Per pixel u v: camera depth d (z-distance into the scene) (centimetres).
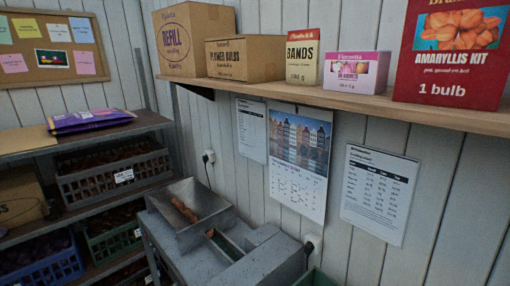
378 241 81.0
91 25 160.5
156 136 208.8
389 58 54.7
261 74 76.8
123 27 173.6
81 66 161.9
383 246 80.0
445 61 40.0
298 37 68.0
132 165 149.9
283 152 99.7
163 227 132.0
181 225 121.4
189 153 178.3
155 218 139.3
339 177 86.1
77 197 136.5
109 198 144.8
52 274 134.4
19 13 137.9
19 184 121.9
